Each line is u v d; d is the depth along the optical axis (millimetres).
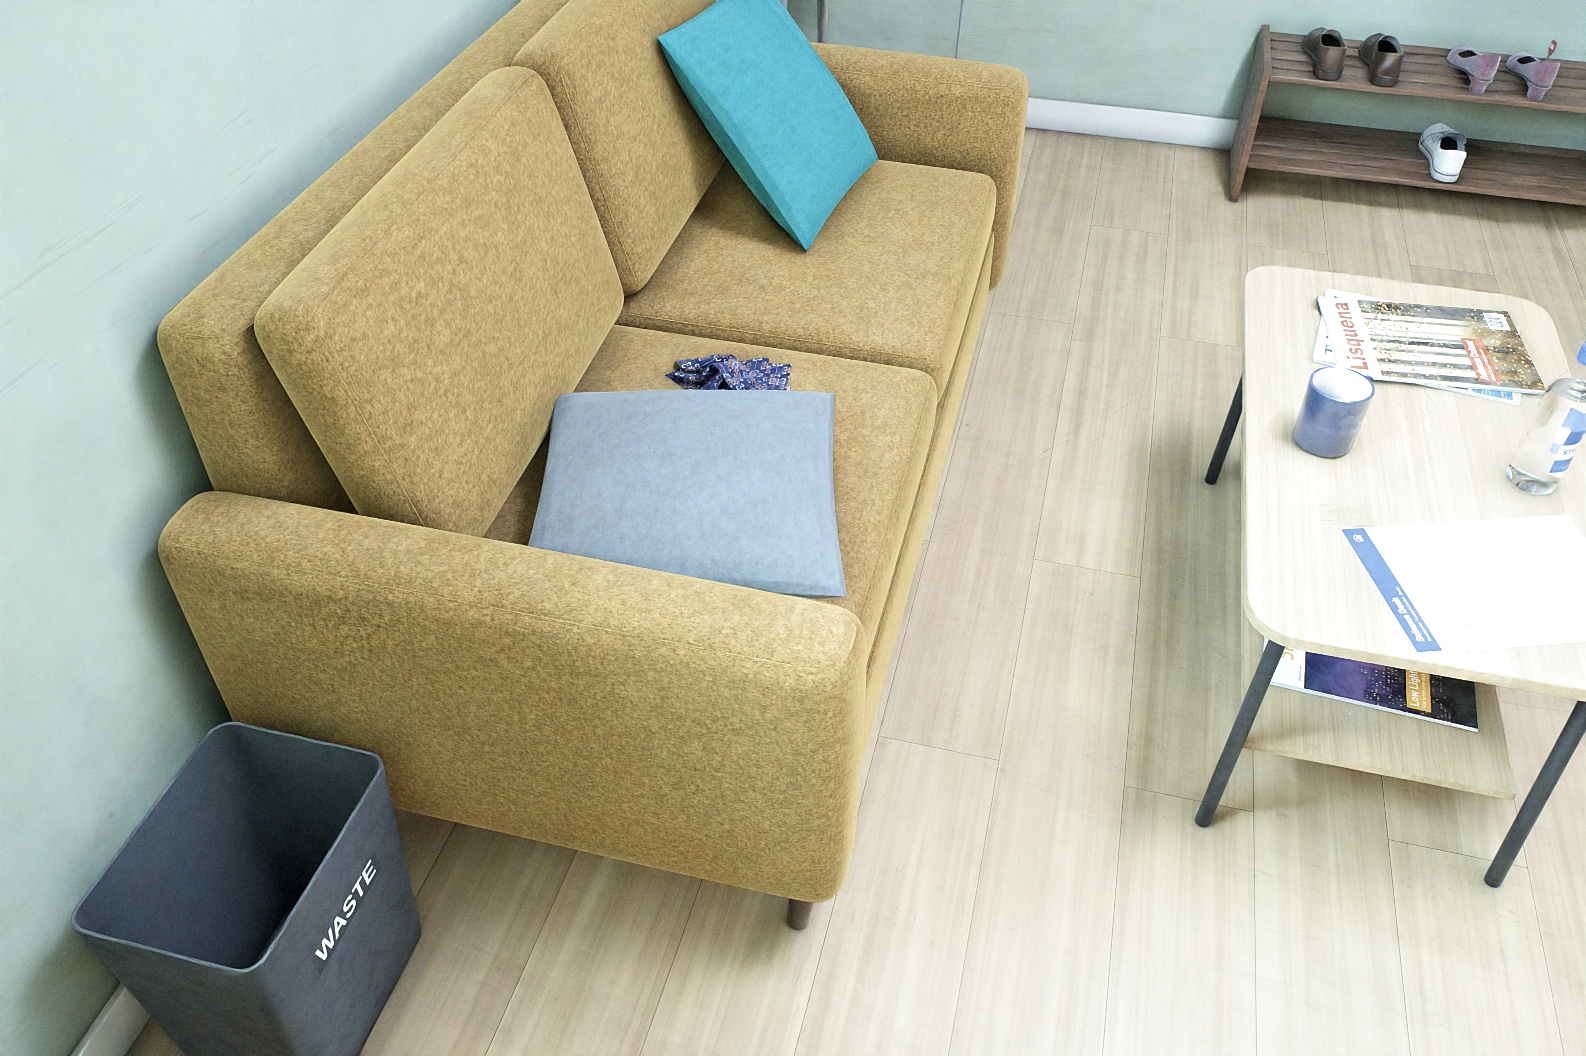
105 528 1364
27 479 1247
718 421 1586
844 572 1547
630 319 1993
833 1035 1556
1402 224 3048
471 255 1500
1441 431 1753
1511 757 1873
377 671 1413
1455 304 1993
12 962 1340
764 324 1956
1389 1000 1592
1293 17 3099
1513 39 3010
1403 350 1878
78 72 1222
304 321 1282
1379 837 1770
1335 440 1685
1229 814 1797
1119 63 3273
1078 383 2563
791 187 2052
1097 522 2253
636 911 1681
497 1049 1542
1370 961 1631
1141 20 3191
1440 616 1490
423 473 1426
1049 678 1983
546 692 1359
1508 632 1472
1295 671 1782
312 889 1325
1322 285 2034
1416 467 1695
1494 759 1677
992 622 2072
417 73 1818
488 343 1526
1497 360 1859
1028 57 3321
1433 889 1709
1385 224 3048
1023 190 3169
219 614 1421
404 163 1494
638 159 1916
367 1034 1543
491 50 1824
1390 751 1686
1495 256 2939
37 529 1271
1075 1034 1558
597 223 1813
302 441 1439
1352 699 1744
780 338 1948
